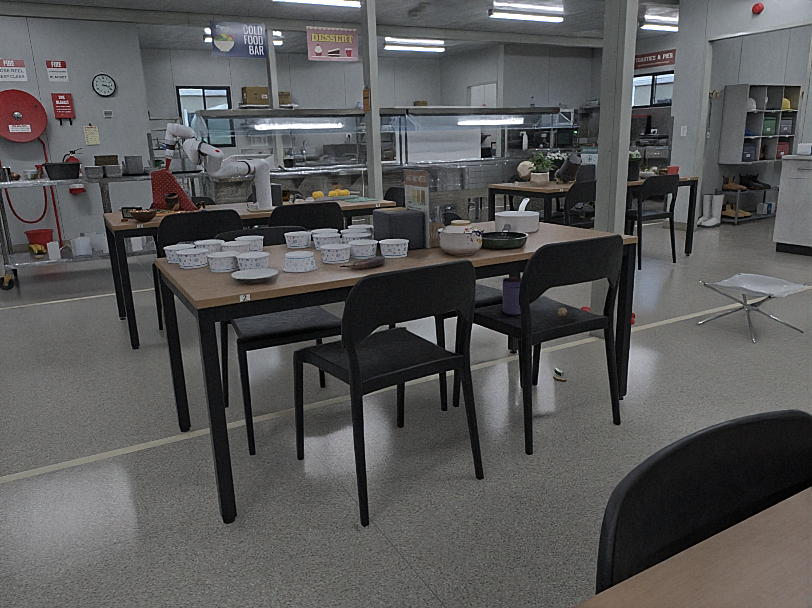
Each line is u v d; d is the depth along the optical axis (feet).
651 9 26.916
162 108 34.121
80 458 7.891
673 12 27.780
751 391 9.282
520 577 5.539
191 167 19.497
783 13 19.683
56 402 9.671
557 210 19.785
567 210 15.990
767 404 8.831
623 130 10.744
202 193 21.267
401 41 33.689
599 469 7.269
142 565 5.853
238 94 35.872
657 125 35.497
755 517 2.316
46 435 8.568
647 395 9.255
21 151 23.159
